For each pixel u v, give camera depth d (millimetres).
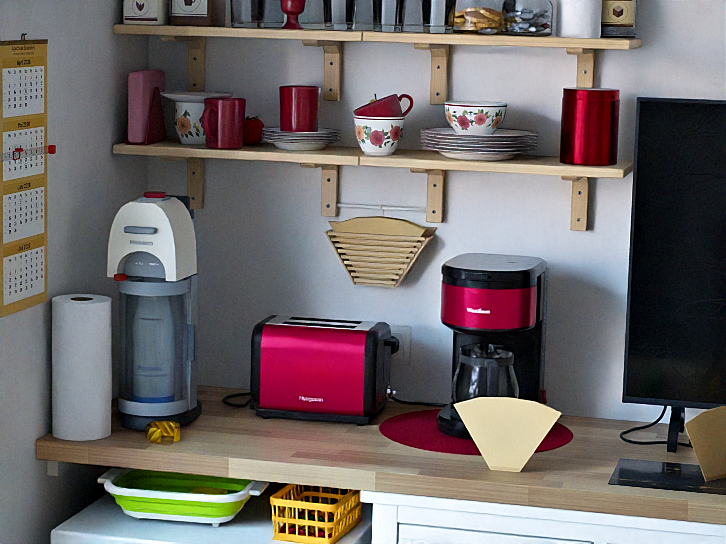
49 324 3317
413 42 3349
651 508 3009
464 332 3323
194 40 3612
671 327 3365
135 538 3181
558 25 3355
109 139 3539
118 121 3578
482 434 3149
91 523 3262
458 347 3485
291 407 3469
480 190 3574
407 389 3670
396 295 3649
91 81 3435
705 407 3369
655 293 3364
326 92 3605
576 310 3559
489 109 3384
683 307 3354
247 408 3577
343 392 3436
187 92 3650
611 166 3328
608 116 3323
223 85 3680
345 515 3213
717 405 3362
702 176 3312
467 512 3102
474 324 3296
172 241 3281
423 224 3614
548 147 3528
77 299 3317
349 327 3485
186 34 3459
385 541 3146
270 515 3341
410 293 3641
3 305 3114
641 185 3343
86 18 3394
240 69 3666
